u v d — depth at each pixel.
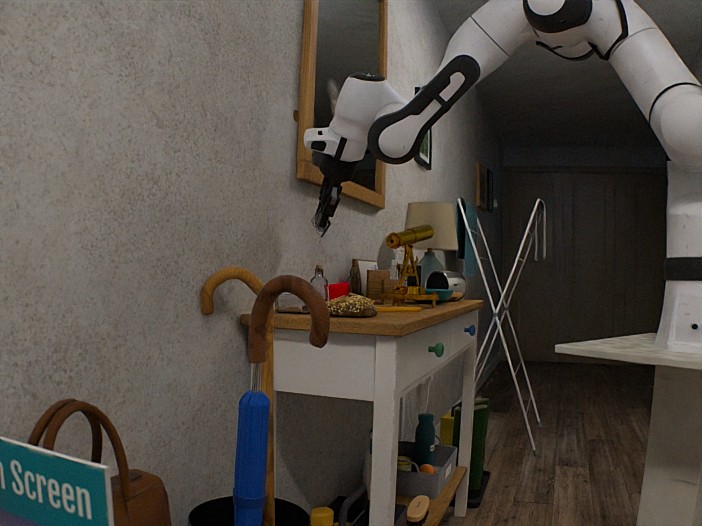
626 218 5.557
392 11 2.068
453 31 3.108
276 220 1.261
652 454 0.819
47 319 0.674
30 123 0.632
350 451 1.741
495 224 5.303
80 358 0.730
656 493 0.804
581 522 1.873
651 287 5.464
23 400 0.633
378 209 1.939
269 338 1.009
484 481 2.352
